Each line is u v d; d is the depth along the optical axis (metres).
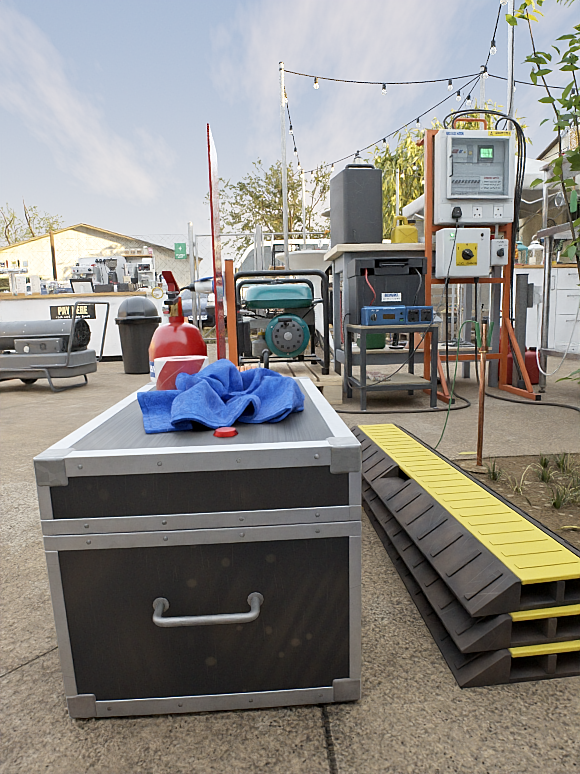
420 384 2.379
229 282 2.314
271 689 0.586
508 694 0.603
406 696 0.608
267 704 0.589
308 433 0.601
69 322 3.253
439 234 2.633
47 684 0.640
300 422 0.662
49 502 0.530
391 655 0.685
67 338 3.240
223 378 0.758
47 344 3.204
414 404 2.500
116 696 0.575
